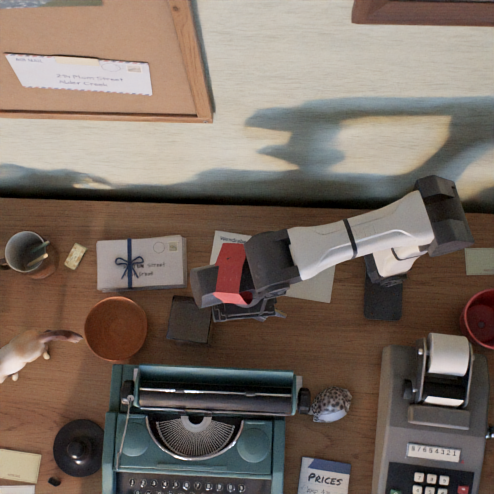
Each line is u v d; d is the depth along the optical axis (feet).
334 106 3.119
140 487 4.072
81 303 4.486
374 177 4.124
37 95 3.054
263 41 2.561
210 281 3.156
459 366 3.753
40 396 4.393
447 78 2.793
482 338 4.311
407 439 3.902
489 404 4.265
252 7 2.335
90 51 2.622
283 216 4.530
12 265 4.274
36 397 4.393
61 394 4.389
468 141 3.472
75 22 2.413
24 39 2.551
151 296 4.475
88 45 2.575
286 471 4.247
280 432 3.971
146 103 3.087
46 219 4.596
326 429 4.281
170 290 4.476
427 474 3.917
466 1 2.195
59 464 4.287
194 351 4.400
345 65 2.721
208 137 3.582
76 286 4.508
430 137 3.442
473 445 3.878
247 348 4.389
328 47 2.584
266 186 4.409
